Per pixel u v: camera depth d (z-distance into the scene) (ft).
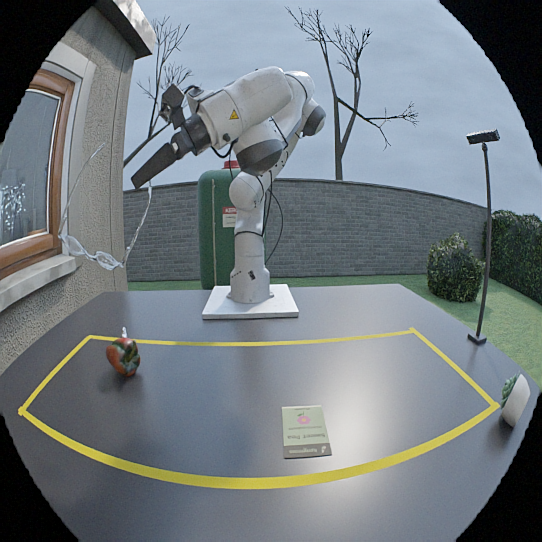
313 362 2.036
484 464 0.709
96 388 1.536
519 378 0.838
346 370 1.895
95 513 0.628
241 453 1.194
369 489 0.909
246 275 3.177
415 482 0.861
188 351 2.199
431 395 1.447
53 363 1.682
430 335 2.276
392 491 0.860
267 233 17.914
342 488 0.948
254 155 1.649
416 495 0.786
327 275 18.692
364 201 17.857
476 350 1.827
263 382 1.804
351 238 18.301
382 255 18.670
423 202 18.078
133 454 1.076
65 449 0.909
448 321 2.530
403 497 0.805
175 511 0.814
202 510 0.847
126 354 1.726
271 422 1.421
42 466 0.660
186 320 2.843
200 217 8.078
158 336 2.442
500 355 1.609
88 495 0.708
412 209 18.141
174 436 1.265
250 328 2.667
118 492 0.815
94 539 0.461
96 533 0.511
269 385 1.769
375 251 18.581
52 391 1.335
